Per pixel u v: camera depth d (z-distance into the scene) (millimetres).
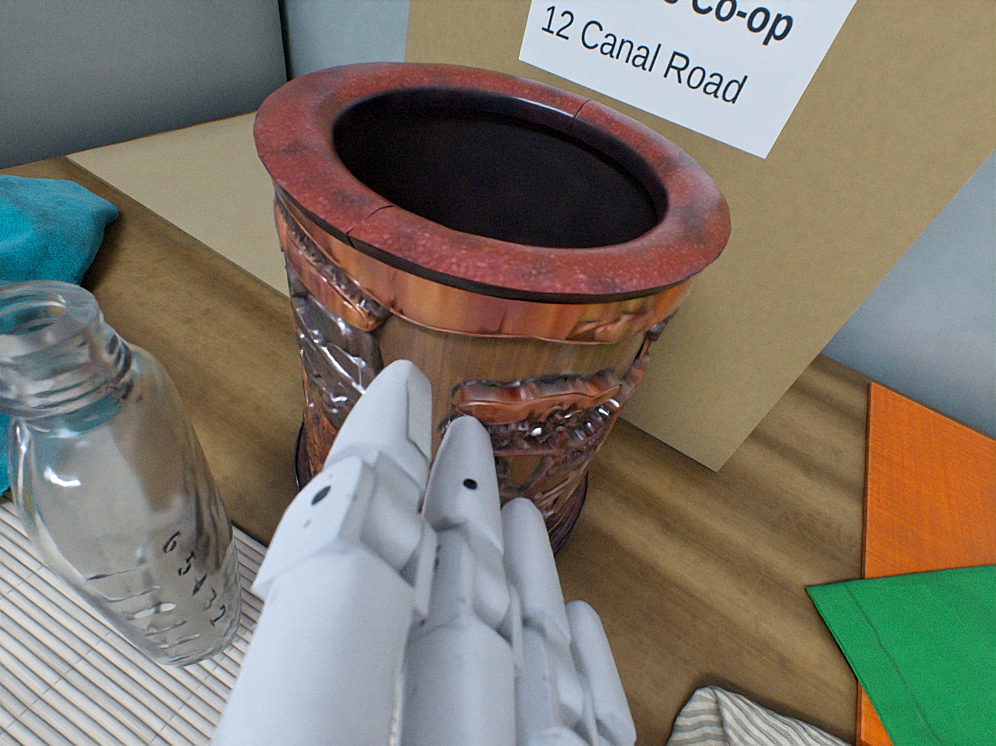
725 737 186
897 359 365
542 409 124
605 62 200
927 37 155
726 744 184
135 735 154
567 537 213
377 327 116
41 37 331
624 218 171
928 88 160
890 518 275
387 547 56
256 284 306
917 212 176
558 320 102
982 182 291
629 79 199
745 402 241
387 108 152
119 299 277
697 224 122
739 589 232
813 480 287
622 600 217
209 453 226
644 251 108
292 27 473
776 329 218
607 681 88
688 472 273
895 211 179
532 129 177
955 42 153
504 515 104
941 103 161
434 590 65
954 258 316
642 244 110
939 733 201
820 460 299
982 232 303
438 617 61
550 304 98
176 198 344
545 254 99
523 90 168
